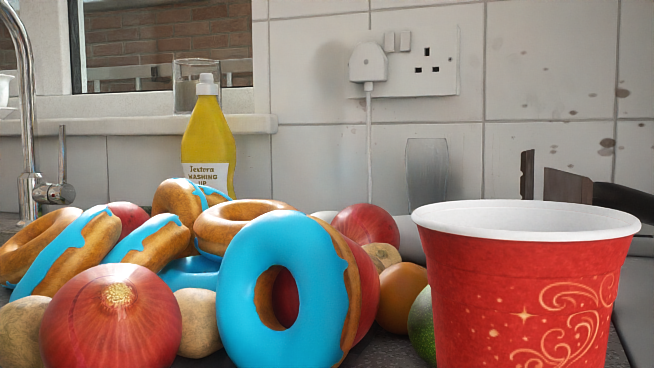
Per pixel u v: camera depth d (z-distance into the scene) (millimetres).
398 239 526
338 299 281
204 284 404
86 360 258
